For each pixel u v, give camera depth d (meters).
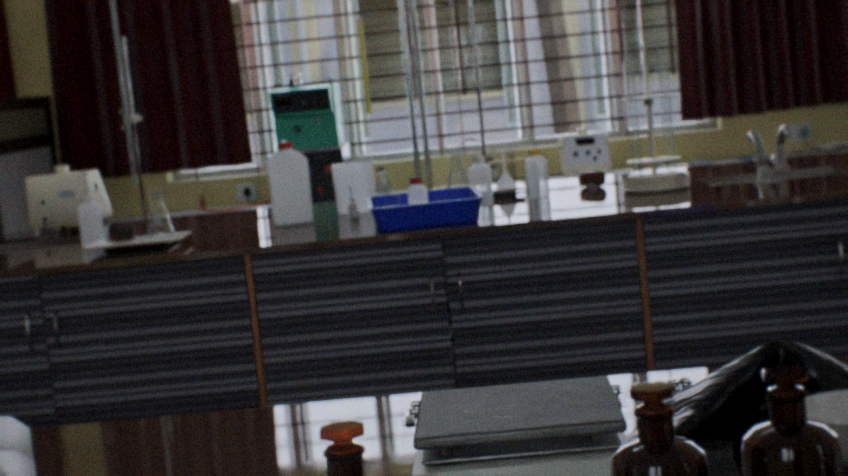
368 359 4.314
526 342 4.291
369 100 7.773
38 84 7.824
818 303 4.245
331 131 7.350
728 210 4.226
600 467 1.313
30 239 5.262
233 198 7.851
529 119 7.893
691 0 7.492
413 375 4.314
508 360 4.299
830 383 1.677
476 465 1.330
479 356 4.301
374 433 1.882
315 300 4.301
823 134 7.694
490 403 1.438
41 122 7.623
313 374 4.326
